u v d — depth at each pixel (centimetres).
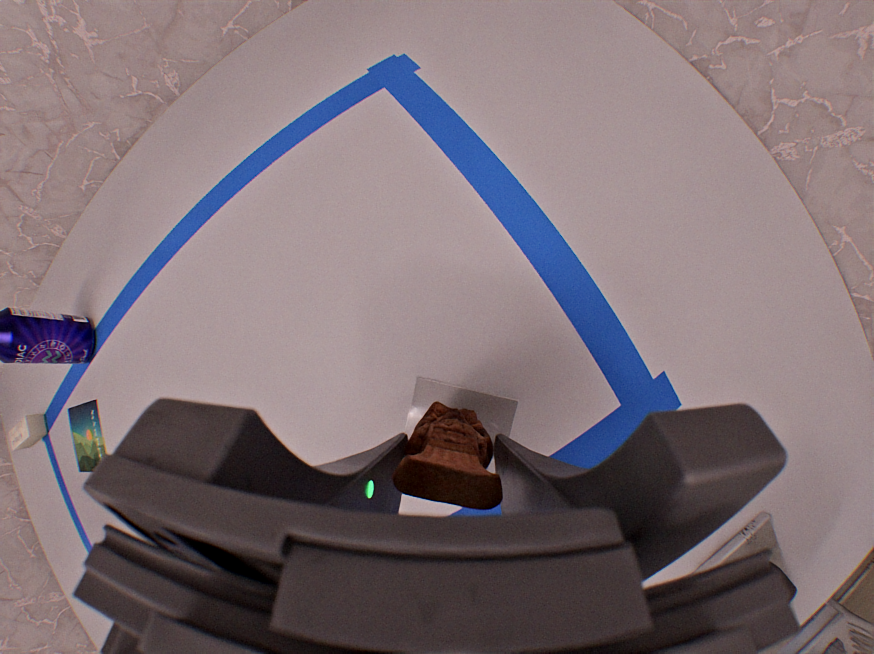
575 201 21.6
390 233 22.9
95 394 26.5
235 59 27.1
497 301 21.8
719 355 19.5
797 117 14.8
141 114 26.2
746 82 17.1
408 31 24.3
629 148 21.3
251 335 23.8
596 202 21.4
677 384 19.9
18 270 25.7
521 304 21.6
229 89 26.6
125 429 25.4
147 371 25.3
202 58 25.8
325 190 23.8
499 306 21.7
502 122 22.6
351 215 23.4
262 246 24.2
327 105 24.5
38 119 16.3
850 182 13.3
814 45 9.9
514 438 21.1
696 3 15.5
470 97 23.0
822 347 17.9
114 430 25.7
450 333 22.0
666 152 20.9
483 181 22.4
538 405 21.0
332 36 25.4
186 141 26.8
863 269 15.2
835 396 17.4
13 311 16.8
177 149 26.9
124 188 27.9
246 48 27.1
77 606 26.7
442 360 22.0
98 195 28.9
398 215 23.0
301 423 22.8
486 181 22.4
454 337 22.0
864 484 15.8
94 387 26.6
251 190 24.8
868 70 7.6
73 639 23.6
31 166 19.0
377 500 8.9
